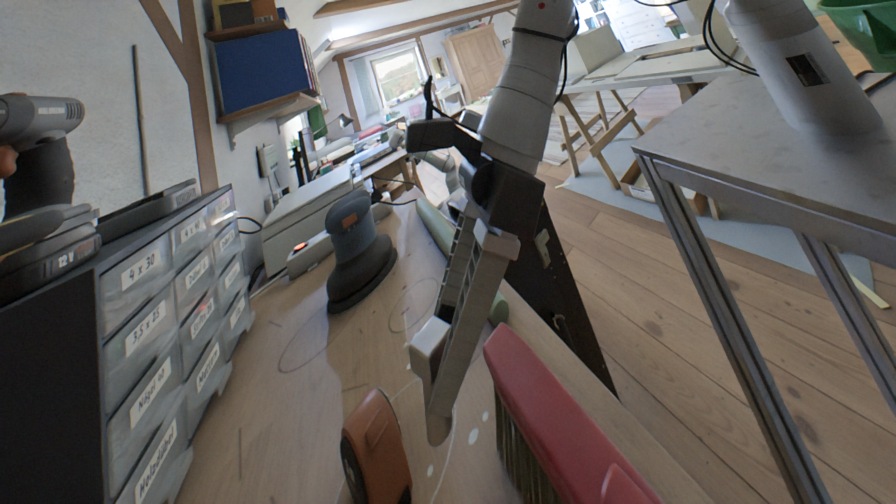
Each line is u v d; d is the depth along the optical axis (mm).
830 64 336
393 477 196
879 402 621
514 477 188
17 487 199
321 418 276
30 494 201
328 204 1052
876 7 1007
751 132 402
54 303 232
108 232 377
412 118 5770
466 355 175
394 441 206
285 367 355
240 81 1061
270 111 1148
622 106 2094
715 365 780
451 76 6663
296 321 433
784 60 357
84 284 242
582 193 1770
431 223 508
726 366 770
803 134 357
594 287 1139
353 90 5437
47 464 207
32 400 213
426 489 200
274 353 386
